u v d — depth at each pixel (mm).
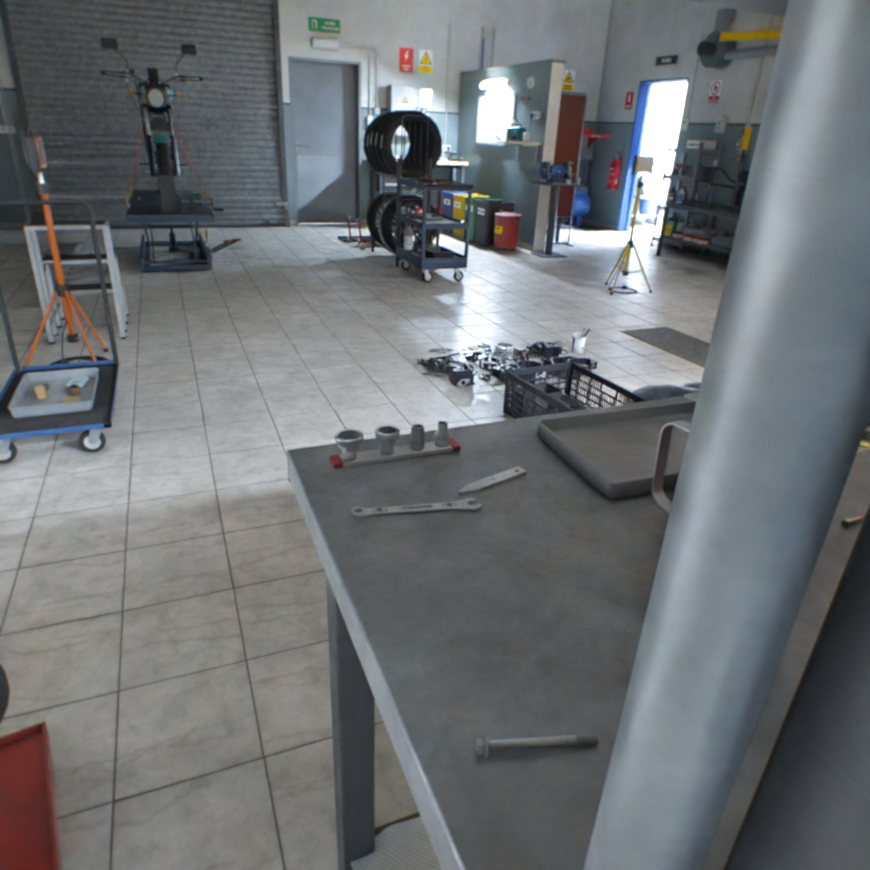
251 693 1529
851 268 80
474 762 388
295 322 4427
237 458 2598
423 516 634
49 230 3158
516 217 7373
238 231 8047
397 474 710
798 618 520
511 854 338
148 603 1796
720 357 96
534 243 7541
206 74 7552
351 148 8725
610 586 547
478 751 386
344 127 8579
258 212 8377
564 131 7560
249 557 2009
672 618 113
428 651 470
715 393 98
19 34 6760
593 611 517
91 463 2506
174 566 1951
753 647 107
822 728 117
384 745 1415
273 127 8056
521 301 5283
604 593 539
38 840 1094
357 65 8243
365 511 630
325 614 1789
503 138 7847
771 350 88
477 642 480
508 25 8684
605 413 842
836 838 117
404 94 8394
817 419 89
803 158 79
